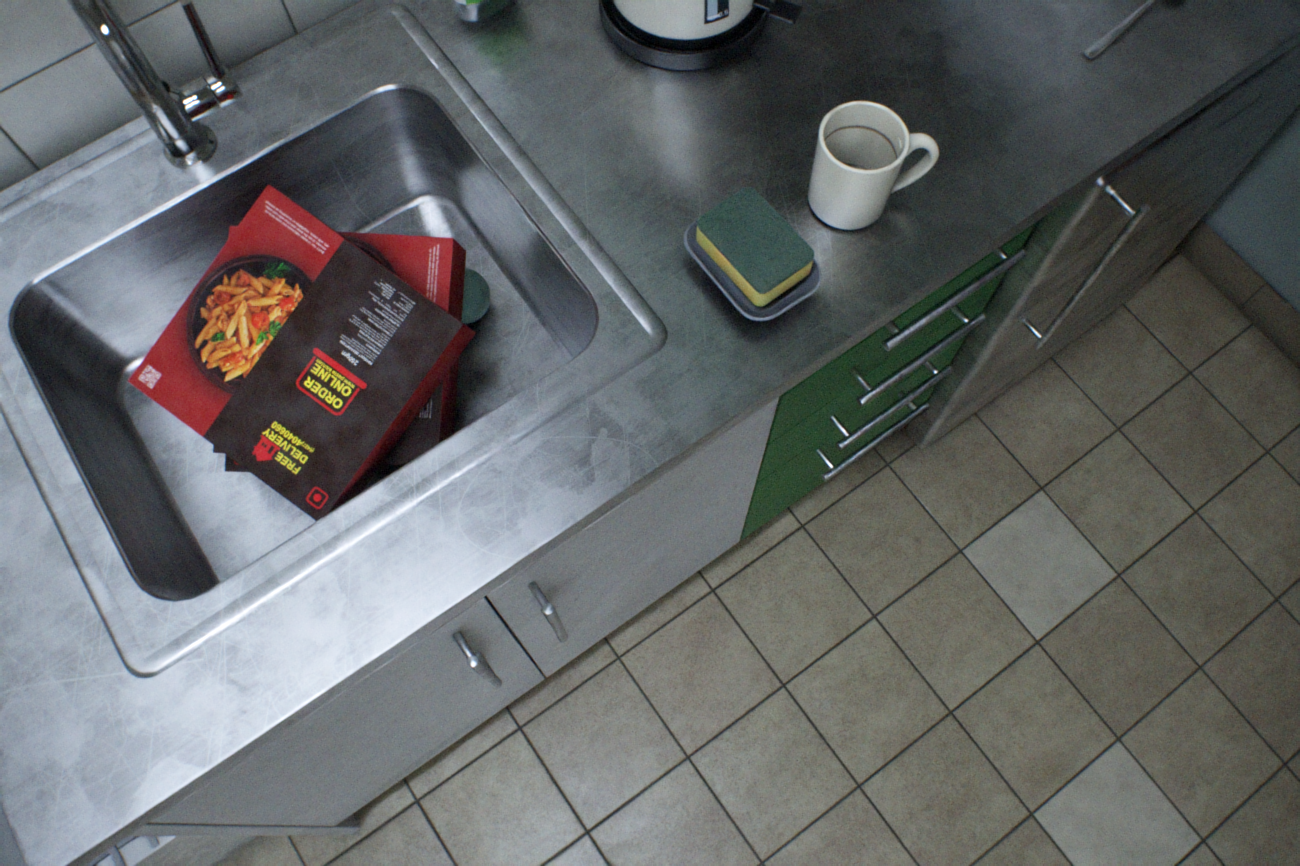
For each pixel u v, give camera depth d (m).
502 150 0.989
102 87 0.974
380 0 1.068
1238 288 1.922
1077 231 1.146
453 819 1.606
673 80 1.025
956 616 1.727
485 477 0.863
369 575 0.831
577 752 1.645
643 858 1.583
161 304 1.058
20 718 0.787
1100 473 1.825
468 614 1.015
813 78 1.026
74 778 0.770
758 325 0.918
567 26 1.053
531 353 1.097
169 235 0.997
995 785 1.622
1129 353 1.917
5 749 0.777
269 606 0.821
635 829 1.600
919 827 1.599
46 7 0.876
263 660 0.805
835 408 1.288
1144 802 1.610
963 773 1.630
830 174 0.890
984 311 1.375
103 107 0.992
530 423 0.878
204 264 1.053
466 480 0.862
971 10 1.061
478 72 1.030
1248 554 1.766
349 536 0.840
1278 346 1.916
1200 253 1.956
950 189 0.974
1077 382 1.894
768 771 1.633
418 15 1.060
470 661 1.015
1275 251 1.808
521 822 1.604
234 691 0.795
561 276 0.971
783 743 1.649
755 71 1.029
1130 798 1.613
